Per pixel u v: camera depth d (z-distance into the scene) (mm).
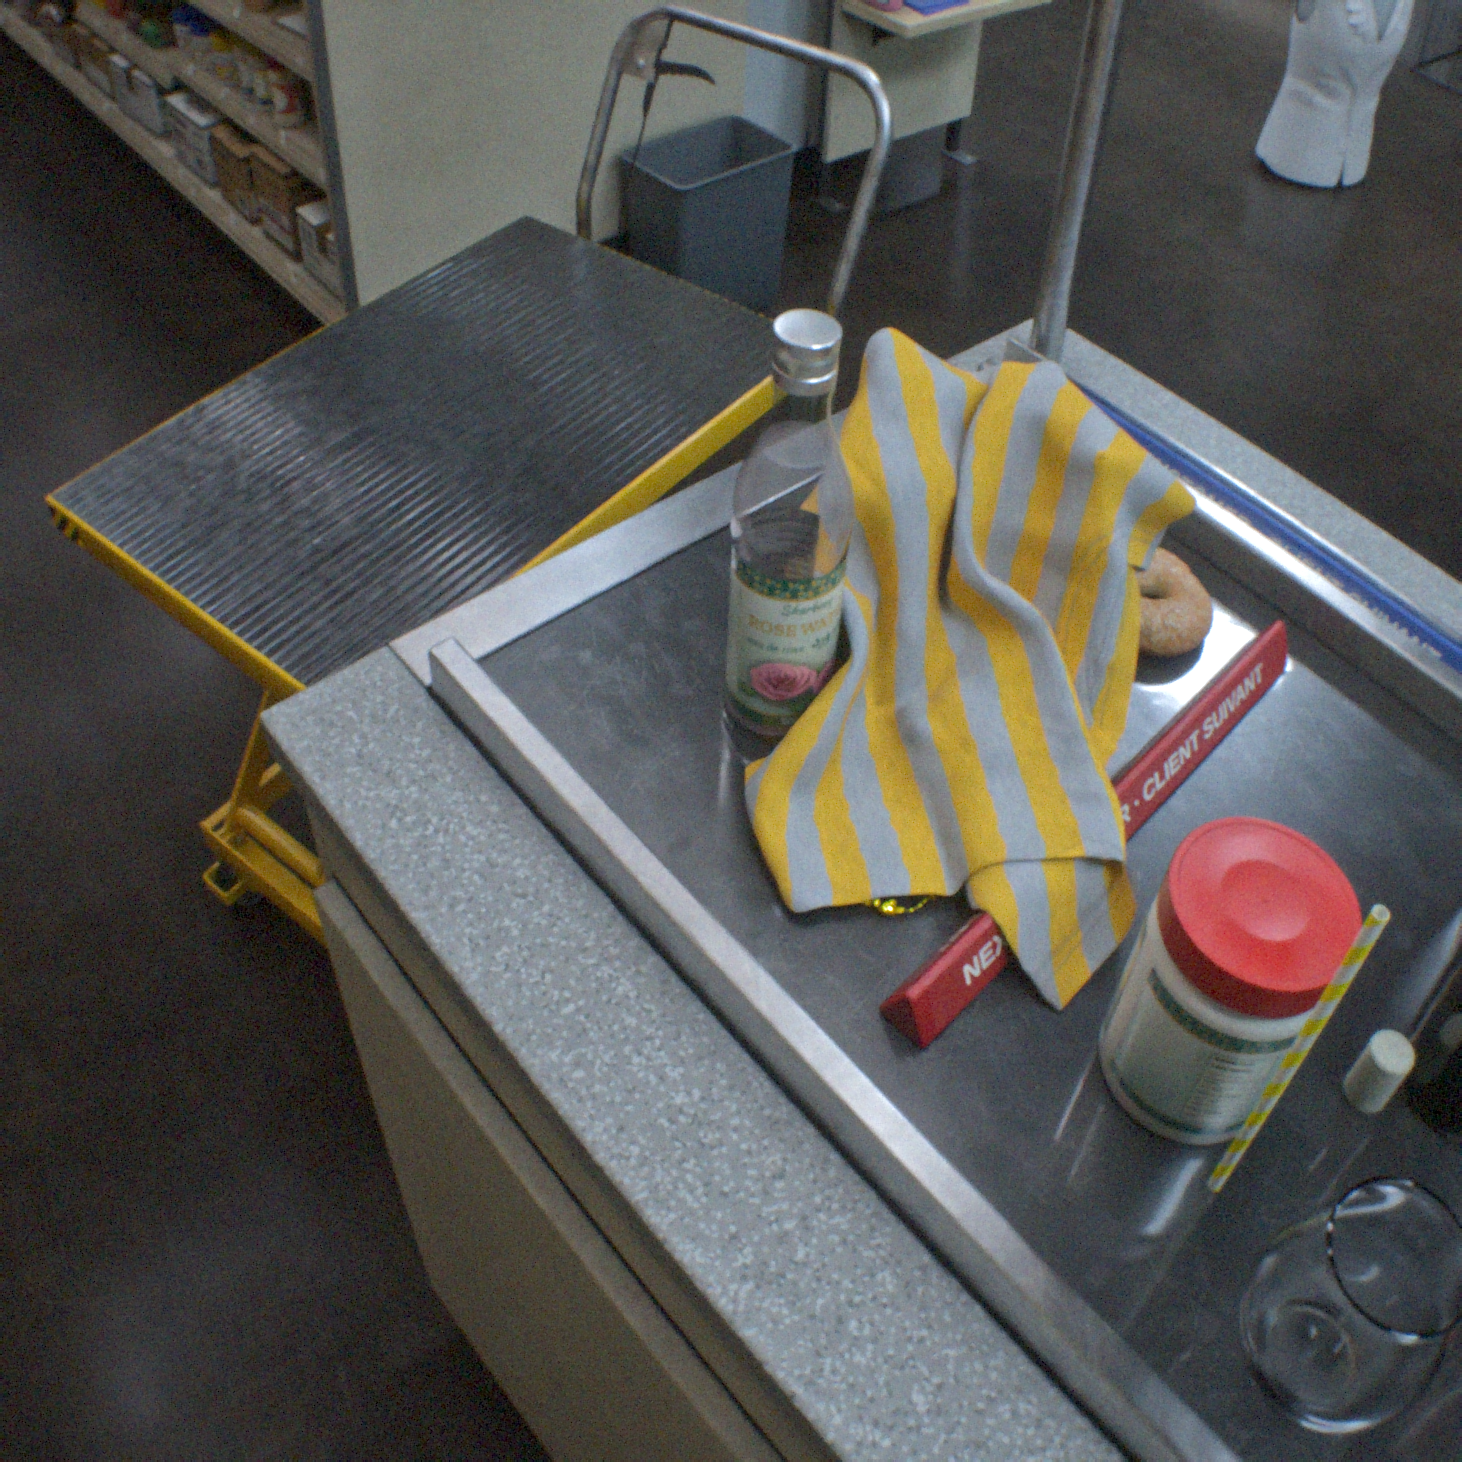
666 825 742
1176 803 768
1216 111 3701
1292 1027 557
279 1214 1462
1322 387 2713
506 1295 962
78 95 3181
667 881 679
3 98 3483
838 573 709
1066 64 3853
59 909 1714
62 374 2543
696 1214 594
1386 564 927
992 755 738
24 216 2994
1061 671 757
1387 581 914
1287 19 4377
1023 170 3312
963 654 798
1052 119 3553
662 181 2432
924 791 753
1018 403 776
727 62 2574
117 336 2637
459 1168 877
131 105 2966
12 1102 1525
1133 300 2897
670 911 667
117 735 1922
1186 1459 498
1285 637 838
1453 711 805
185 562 1210
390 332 1480
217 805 1846
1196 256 3064
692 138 2599
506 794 751
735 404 1412
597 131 1669
